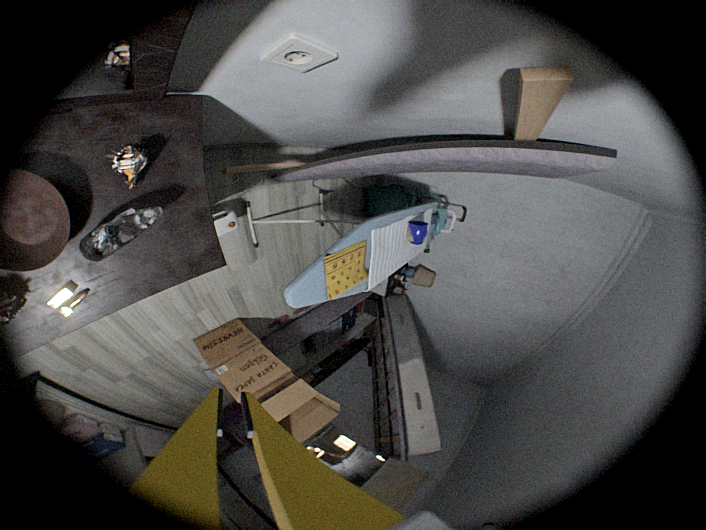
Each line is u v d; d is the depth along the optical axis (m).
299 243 1.629
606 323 0.761
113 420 0.464
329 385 2.564
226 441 1.211
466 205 1.608
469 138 0.627
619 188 0.487
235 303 1.344
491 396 1.935
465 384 2.432
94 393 0.451
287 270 1.644
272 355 1.105
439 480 0.974
